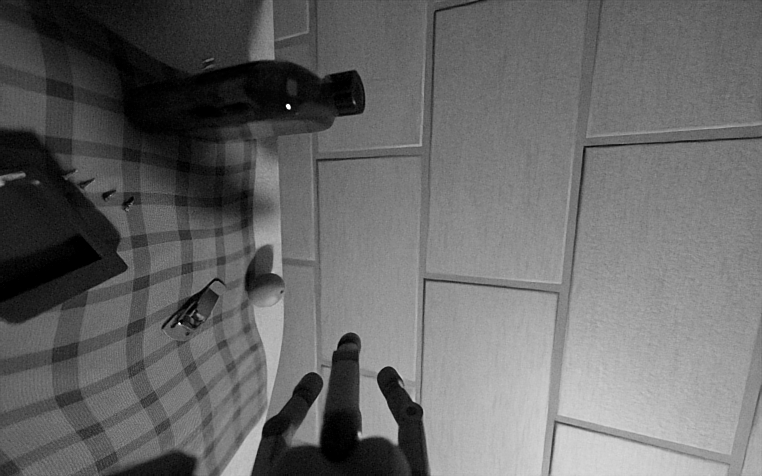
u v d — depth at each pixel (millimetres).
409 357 434
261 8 335
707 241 294
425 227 400
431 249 400
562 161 331
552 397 369
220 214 289
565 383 360
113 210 197
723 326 299
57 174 168
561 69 320
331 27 410
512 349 377
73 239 175
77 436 183
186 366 259
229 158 298
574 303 345
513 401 385
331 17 408
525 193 349
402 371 441
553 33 319
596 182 322
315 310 487
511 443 393
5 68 147
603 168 318
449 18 354
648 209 308
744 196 280
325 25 413
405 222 408
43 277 163
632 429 341
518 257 361
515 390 382
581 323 345
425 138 384
